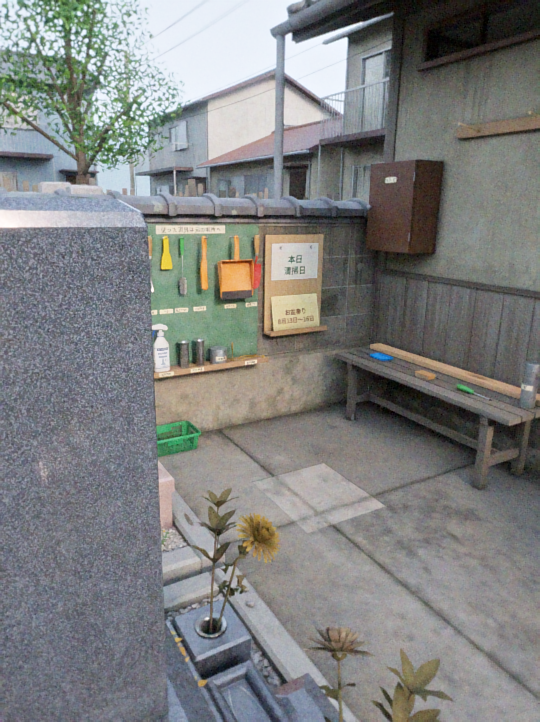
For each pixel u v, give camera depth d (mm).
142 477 601
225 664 1165
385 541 2203
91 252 515
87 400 548
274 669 1429
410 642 1688
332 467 2831
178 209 2787
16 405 514
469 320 3030
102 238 517
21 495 537
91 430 558
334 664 1602
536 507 2478
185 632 1189
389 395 3601
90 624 613
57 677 608
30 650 583
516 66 2611
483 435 2561
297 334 3452
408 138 3269
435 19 2991
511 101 2656
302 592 1901
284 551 2128
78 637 609
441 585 1949
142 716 683
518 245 2717
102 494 581
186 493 2548
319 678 1365
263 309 3278
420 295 3337
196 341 2973
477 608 1838
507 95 2670
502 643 1691
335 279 3501
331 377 3671
